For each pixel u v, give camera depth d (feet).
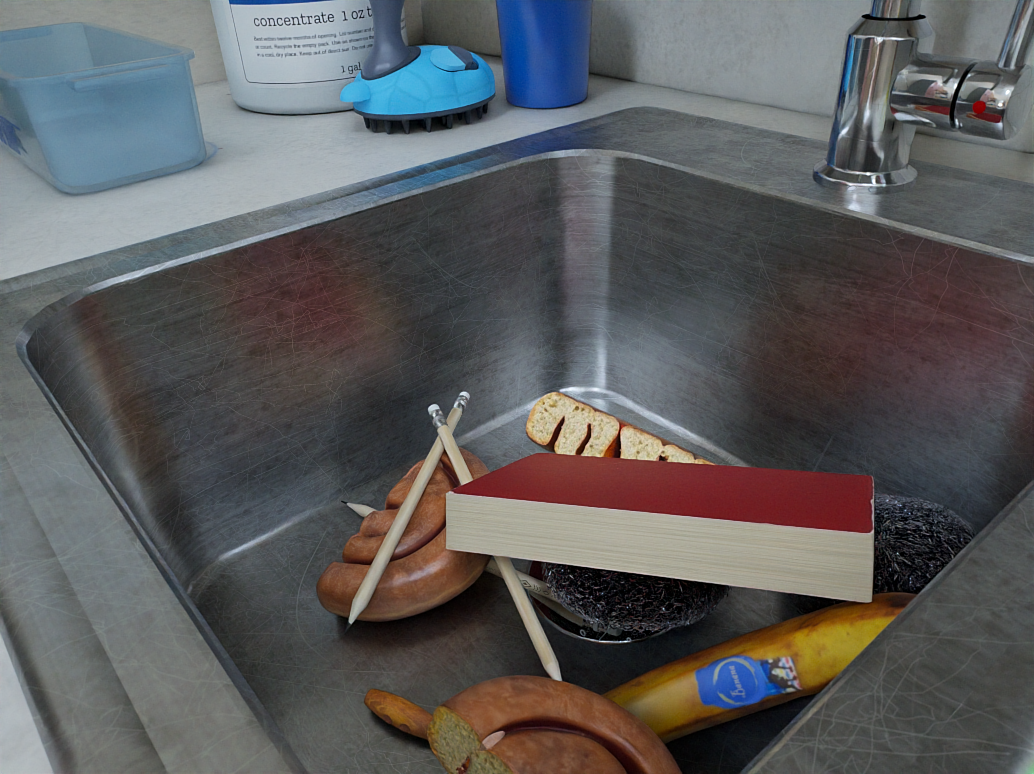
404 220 1.528
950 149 1.617
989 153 1.584
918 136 1.701
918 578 1.198
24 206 1.572
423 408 1.710
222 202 1.539
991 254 1.191
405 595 1.305
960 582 0.646
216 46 2.502
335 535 1.561
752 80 1.969
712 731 1.172
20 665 0.617
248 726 0.563
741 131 1.759
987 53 1.559
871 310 1.363
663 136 1.758
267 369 1.447
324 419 1.560
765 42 1.906
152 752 0.549
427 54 1.877
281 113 2.099
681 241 1.632
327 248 1.445
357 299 1.519
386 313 1.571
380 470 1.691
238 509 1.503
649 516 1.073
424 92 1.825
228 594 1.443
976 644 0.595
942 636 0.602
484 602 1.400
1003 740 0.524
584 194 1.741
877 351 1.378
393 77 1.827
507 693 0.961
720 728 1.176
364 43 2.048
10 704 0.597
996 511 1.298
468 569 1.349
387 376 1.622
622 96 2.119
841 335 1.421
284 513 1.572
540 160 1.688
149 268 1.268
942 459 1.350
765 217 1.464
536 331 1.851
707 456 1.719
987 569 0.656
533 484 1.245
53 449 0.858
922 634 0.604
